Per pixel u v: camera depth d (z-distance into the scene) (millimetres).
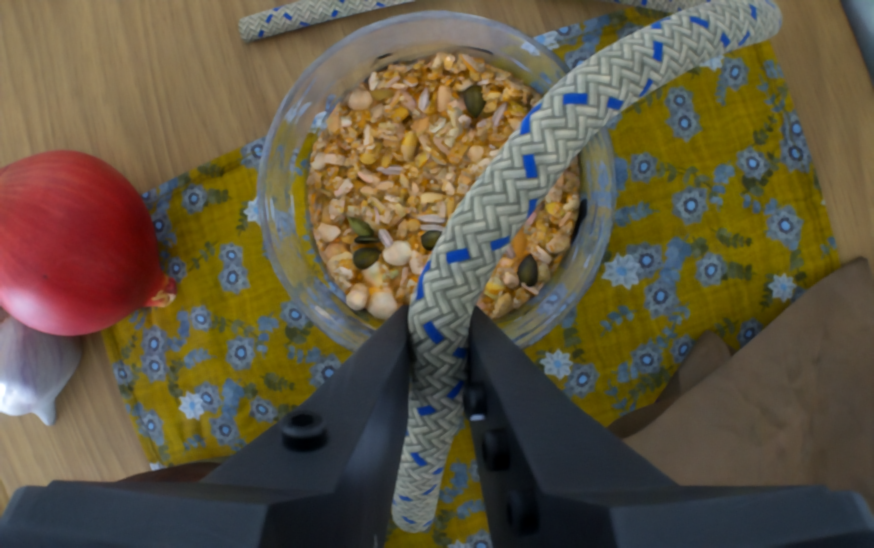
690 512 50
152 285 241
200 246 256
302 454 79
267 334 255
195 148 254
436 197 182
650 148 228
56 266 196
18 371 220
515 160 104
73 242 198
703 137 224
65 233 196
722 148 224
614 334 236
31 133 267
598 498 61
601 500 58
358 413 88
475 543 251
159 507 50
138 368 266
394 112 180
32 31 263
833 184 219
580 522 59
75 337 253
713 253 228
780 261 224
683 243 229
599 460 78
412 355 117
